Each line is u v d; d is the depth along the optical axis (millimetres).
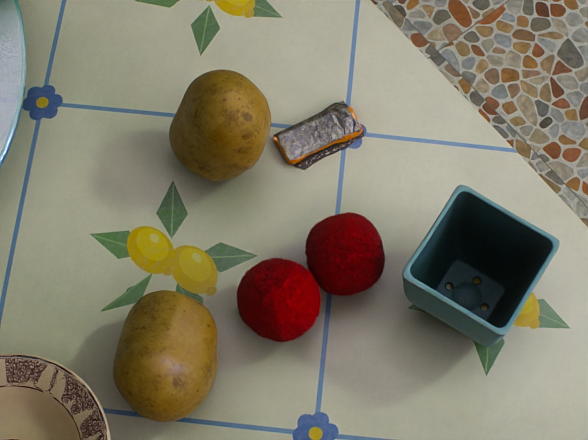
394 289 1009
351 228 965
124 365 918
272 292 939
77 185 1038
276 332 949
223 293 1005
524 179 1048
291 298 939
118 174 1043
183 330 932
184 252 1017
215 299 1003
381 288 1009
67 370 935
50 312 996
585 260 1021
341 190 1041
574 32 1977
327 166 1049
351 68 1084
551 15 1988
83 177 1041
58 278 1007
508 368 985
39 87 1073
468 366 985
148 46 1089
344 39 1095
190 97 981
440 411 971
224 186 1040
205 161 994
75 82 1075
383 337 993
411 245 1024
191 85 985
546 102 1928
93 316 995
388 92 1076
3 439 948
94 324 993
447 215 950
